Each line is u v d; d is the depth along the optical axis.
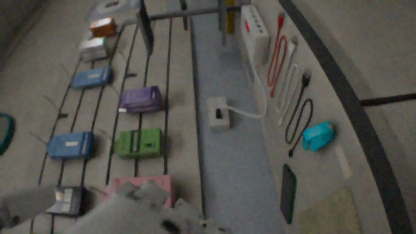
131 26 1.192
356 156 0.228
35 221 0.570
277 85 0.514
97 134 0.767
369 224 0.196
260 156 0.697
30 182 0.657
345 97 0.259
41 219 0.576
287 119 0.470
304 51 0.343
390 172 0.193
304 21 0.366
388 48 0.361
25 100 0.944
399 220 0.161
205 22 1.179
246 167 0.678
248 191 0.632
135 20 0.729
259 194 0.624
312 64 0.322
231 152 0.713
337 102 0.264
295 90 0.406
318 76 0.308
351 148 0.238
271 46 0.517
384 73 0.320
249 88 0.869
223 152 0.715
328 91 0.284
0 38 1.324
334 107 0.273
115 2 1.477
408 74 0.316
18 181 0.678
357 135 0.226
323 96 0.300
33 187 0.073
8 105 0.938
